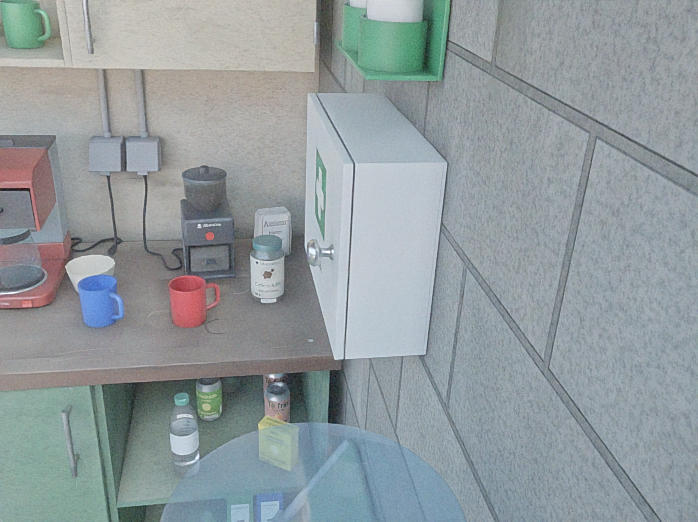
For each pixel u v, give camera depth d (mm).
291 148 1898
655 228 414
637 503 442
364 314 857
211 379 1811
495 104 649
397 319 869
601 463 483
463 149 739
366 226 805
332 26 1576
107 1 1376
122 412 1693
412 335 883
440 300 837
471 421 743
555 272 541
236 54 1459
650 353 423
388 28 782
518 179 603
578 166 501
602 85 466
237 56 1461
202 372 1424
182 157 1860
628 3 434
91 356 1416
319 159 954
